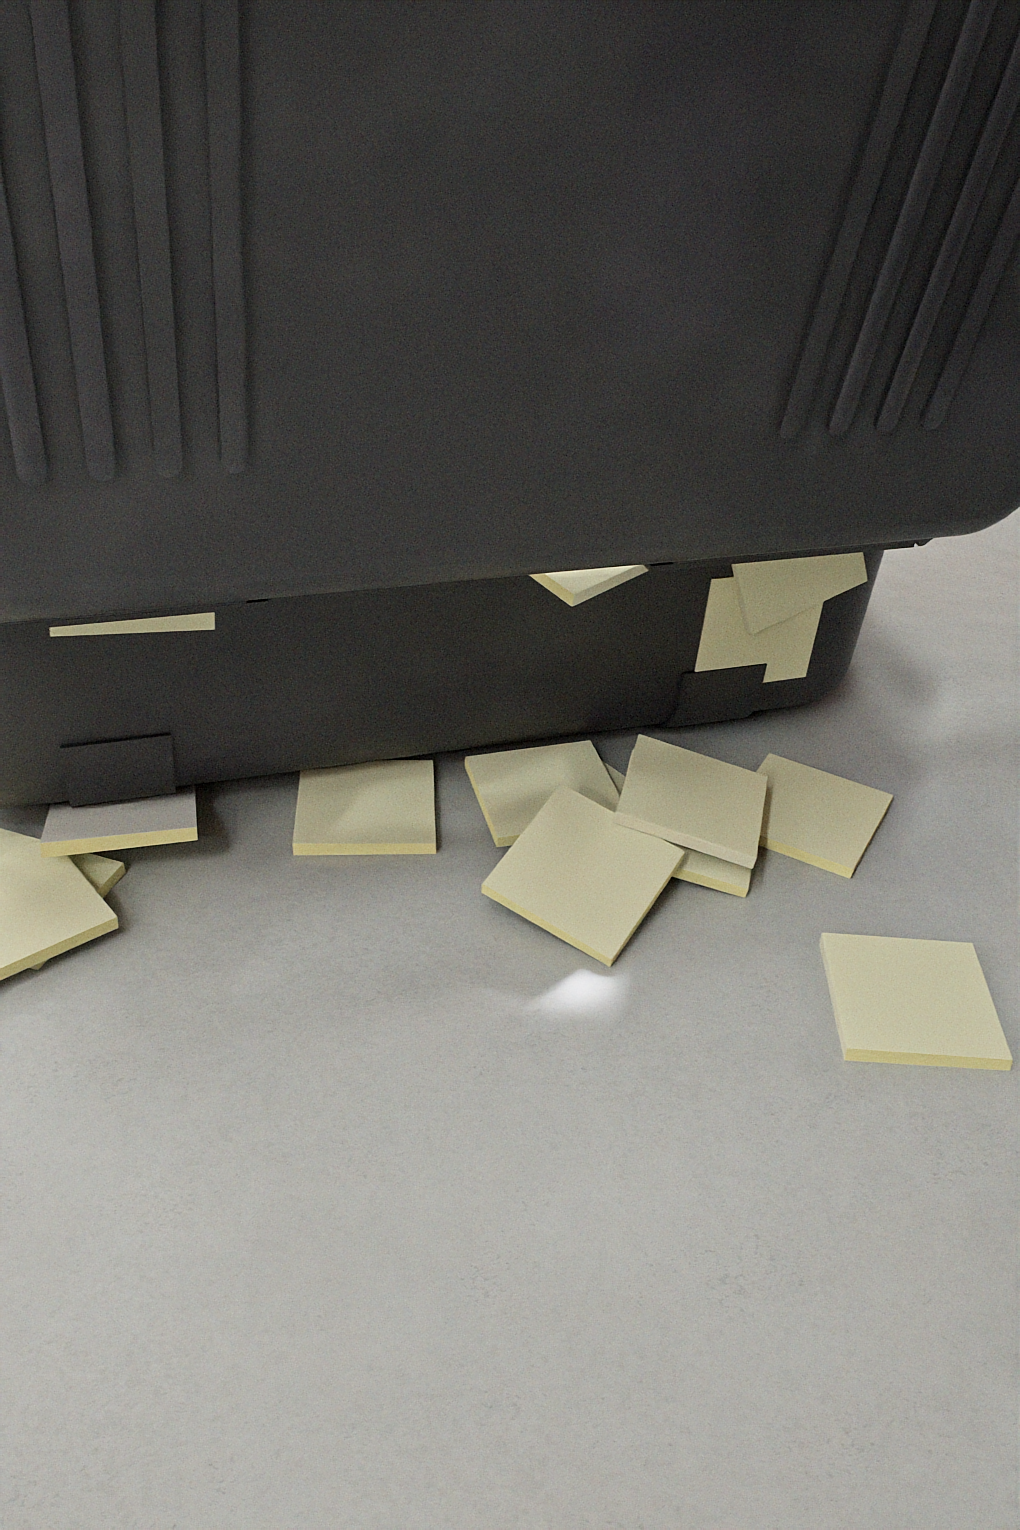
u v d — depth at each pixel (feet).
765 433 1.836
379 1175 1.761
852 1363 1.576
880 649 2.950
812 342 1.736
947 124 1.565
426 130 1.396
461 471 1.727
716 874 2.243
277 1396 1.512
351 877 2.245
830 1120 1.870
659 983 2.075
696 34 1.409
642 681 2.467
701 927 2.184
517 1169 1.779
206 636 2.113
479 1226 1.705
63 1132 1.794
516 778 2.418
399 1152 1.793
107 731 2.163
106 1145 1.780
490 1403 1.517
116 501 1.604
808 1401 1.536
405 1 1.300
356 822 2.328
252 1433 1.477
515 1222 1.712
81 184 1.322
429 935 2.139
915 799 2.499
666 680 2.484
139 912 2.152
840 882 2.293
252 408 1.569
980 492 2.052
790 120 1.512
